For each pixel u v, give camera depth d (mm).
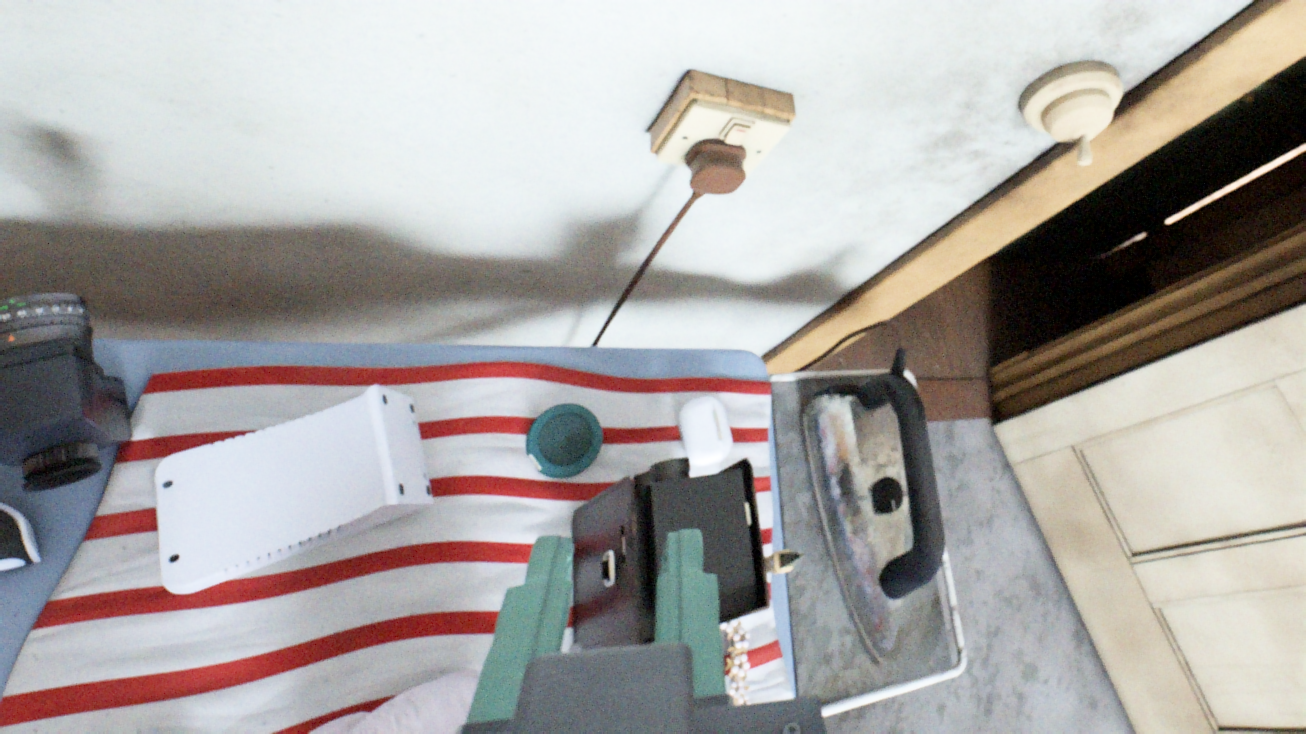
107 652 418
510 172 572
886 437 742
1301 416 1411
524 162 563
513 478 575
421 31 430
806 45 503
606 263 741
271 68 434
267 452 470
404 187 563
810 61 519
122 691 414
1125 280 2630
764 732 156
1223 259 2360
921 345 2006
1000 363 2146
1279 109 1876
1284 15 543
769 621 629
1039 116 607
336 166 526
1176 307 1648
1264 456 1482
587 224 665
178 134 468
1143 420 1657
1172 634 1669
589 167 585
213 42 410
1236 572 1538
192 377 497
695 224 702
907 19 499
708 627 195
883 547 680
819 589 681
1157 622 1686
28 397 357
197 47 411
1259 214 2289
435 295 734
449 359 592
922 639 713
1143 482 1687
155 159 485
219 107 454
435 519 534
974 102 604
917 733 1479
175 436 477
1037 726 1636
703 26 469
